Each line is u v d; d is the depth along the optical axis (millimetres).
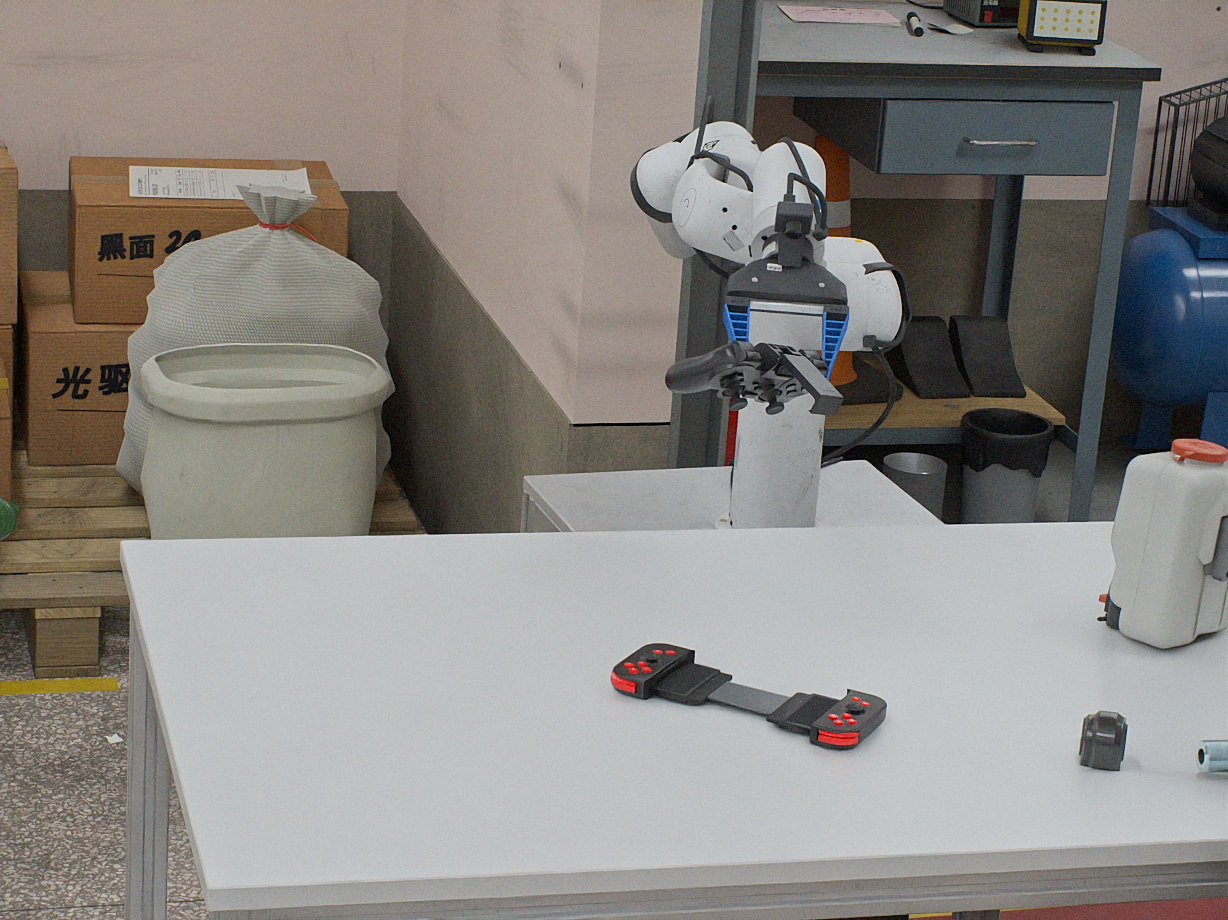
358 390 4484
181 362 4608
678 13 4060
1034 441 5248
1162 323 5468
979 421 5365
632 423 4238
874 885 2443
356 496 4537
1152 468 2861
